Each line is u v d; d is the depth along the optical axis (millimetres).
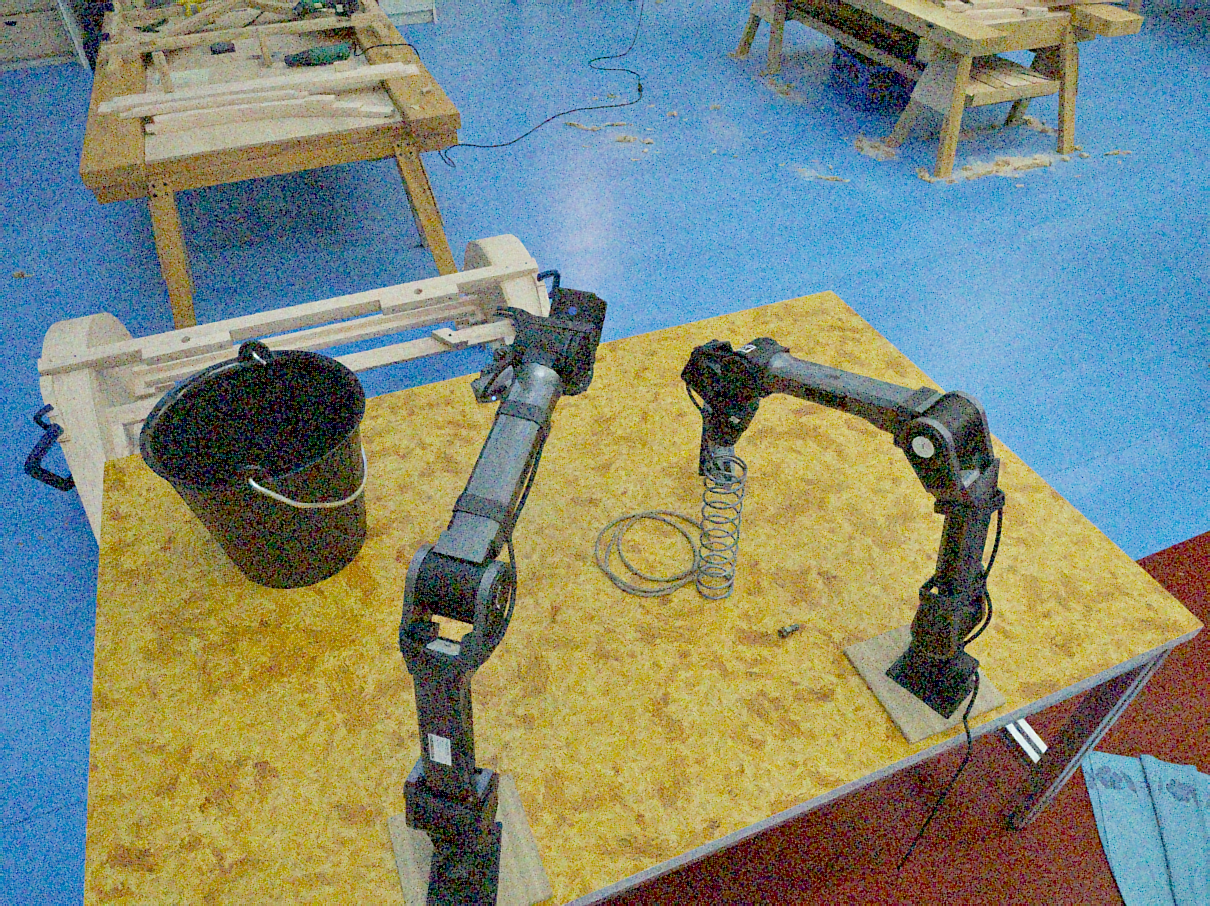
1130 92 4929
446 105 2912
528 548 1343
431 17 5911
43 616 2115
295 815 1023
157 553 1334
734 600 1267
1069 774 1557
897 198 3855
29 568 2232
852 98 4692
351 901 950
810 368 1044
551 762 1076
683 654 1196
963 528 953
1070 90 4084
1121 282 3317
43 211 3784
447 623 1235
